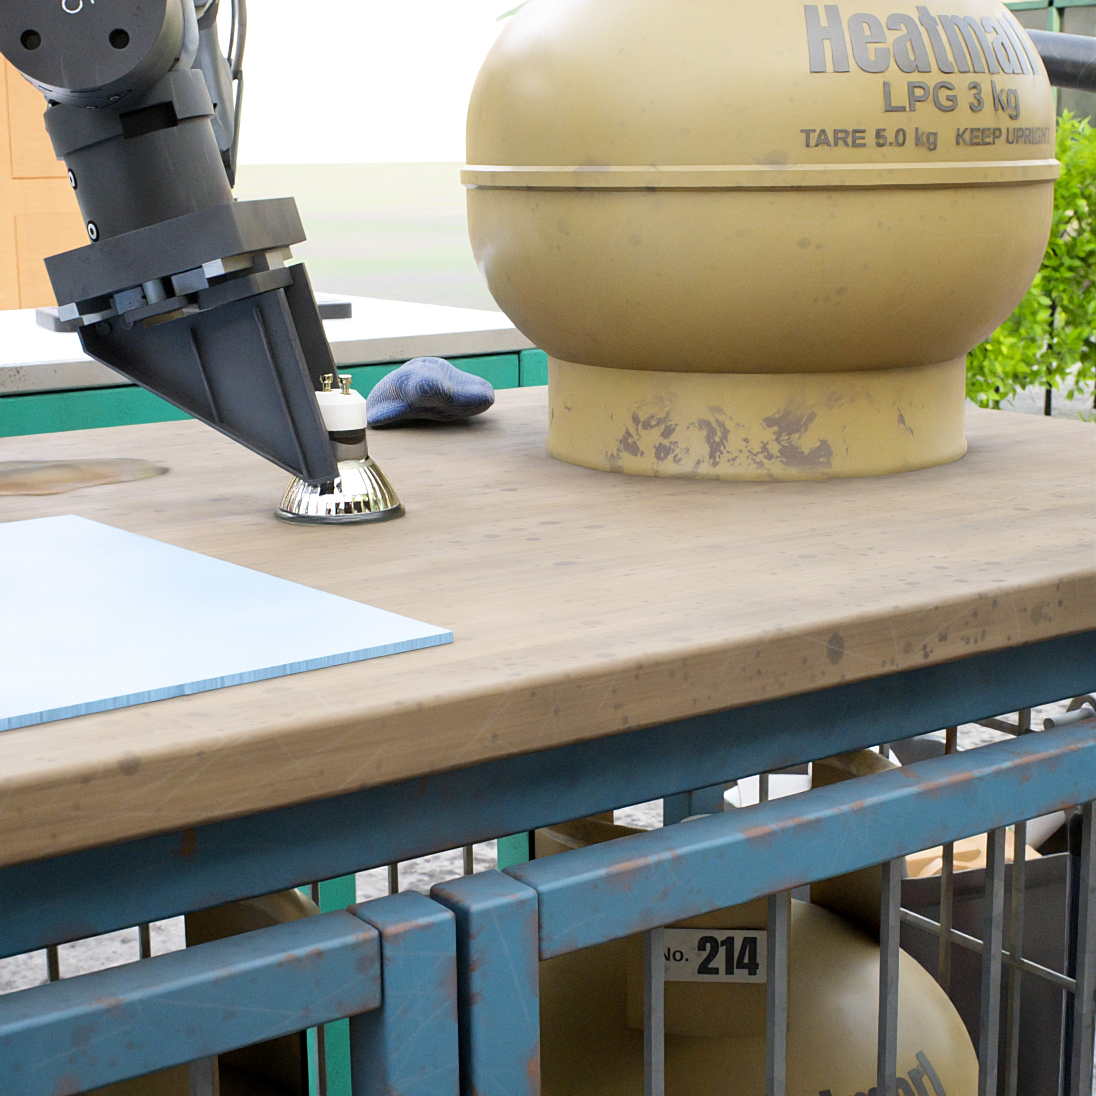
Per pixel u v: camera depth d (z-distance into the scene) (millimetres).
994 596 638
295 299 782
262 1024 498
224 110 1168
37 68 657
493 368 1216
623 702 557
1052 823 1817
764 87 777
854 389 839
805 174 779
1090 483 824
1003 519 749
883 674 615
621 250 805
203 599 620
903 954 981
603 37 804
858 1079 880
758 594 632
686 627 590
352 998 513
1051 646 681
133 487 842
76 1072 471
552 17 832
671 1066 874
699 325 811
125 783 475
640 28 797
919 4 802
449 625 596
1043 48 1222
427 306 1359
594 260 813
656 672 563
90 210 743
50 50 657
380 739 514
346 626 583
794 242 787
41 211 7019
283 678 540
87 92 670
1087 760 666
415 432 991
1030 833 1807
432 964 524
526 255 840
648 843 575
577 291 827
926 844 627
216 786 489
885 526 739
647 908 565
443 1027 529
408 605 623
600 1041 892
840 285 796
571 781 572
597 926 556
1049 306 7976
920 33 793
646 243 799
